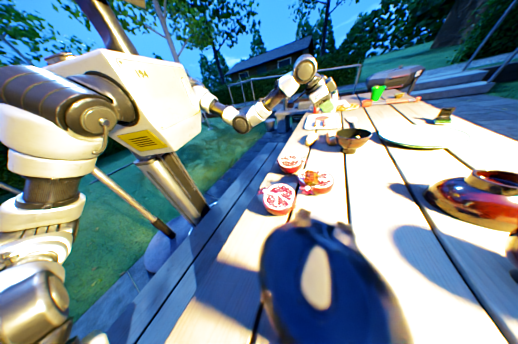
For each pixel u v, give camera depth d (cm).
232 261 30.5
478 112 191.0
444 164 41.4
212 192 164.3
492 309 20.1
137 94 31.3
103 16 32.0
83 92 23.3
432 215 30.3
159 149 43.4
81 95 23.0
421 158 45.2
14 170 23.6
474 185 27.5
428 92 260.5
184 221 125.1
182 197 67.4
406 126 60.1
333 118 93.3
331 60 453.7
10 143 21.8
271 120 294.3
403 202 33.9
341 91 382.7
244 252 31.6
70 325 15.3
